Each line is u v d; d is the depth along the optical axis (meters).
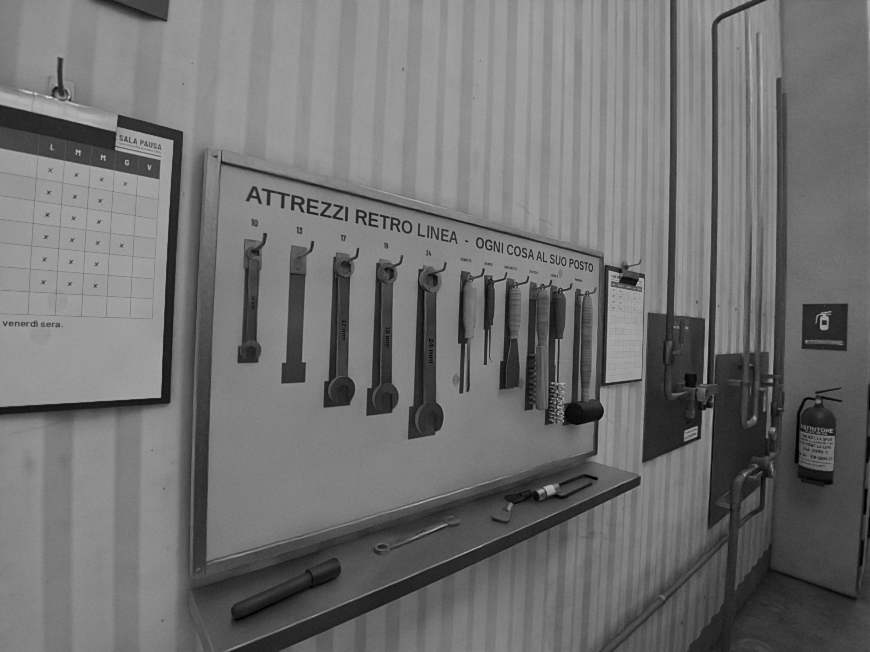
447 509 0.771
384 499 0.670
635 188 1.240
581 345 0.991
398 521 0.705
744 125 1.940
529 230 0.923
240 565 0.527
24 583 0.406
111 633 0.458
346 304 0.610
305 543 0.581
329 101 0.620
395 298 0.678
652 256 1.318
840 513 2.217
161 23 0.476
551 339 0.947
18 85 0.399
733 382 1.746
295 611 0.477
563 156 1.002
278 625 0.452
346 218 0.620
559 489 0.840
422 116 0.722
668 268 1.290
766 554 2.375
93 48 0.441
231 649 0.414
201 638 0.447
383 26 0.673
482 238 0.802
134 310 0.459
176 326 0.494
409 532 0.678
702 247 1.589
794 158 2.434
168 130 0.478
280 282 0.560
